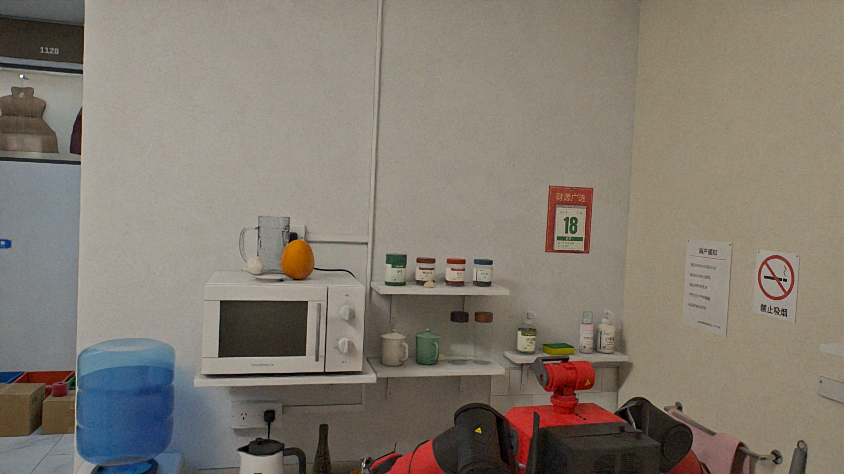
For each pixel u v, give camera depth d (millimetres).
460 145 2277
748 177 1853
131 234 2018
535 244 2369
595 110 2404
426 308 2275
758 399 1786
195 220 2065
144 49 2001
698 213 2062
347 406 2207
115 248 2009
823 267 1594
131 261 2022
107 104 1982
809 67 1657
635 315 2389
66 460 4171
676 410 2055
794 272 1678
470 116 2281
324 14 2135
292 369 1786
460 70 2263
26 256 5290
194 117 2048
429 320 2280
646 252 2334
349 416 2225
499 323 2349
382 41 2188
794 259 1679
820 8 1630
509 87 2313
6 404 4510
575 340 2431
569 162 2387
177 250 2055
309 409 2174
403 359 2103
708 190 2019
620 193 2448
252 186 2104
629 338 2423
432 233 2267
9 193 5236
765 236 1782
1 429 4509
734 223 1902
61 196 5333
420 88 2230
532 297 2377
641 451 1216
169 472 1890
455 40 2253
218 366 1735
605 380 2465
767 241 1775
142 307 2037
